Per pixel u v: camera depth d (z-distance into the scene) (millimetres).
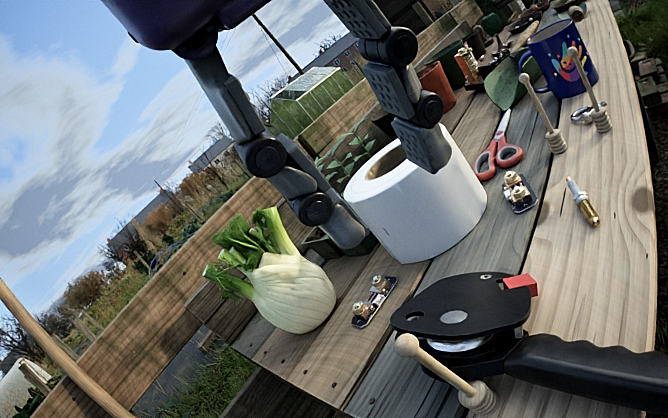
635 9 2059
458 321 216
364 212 389
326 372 348
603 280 210
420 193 352
